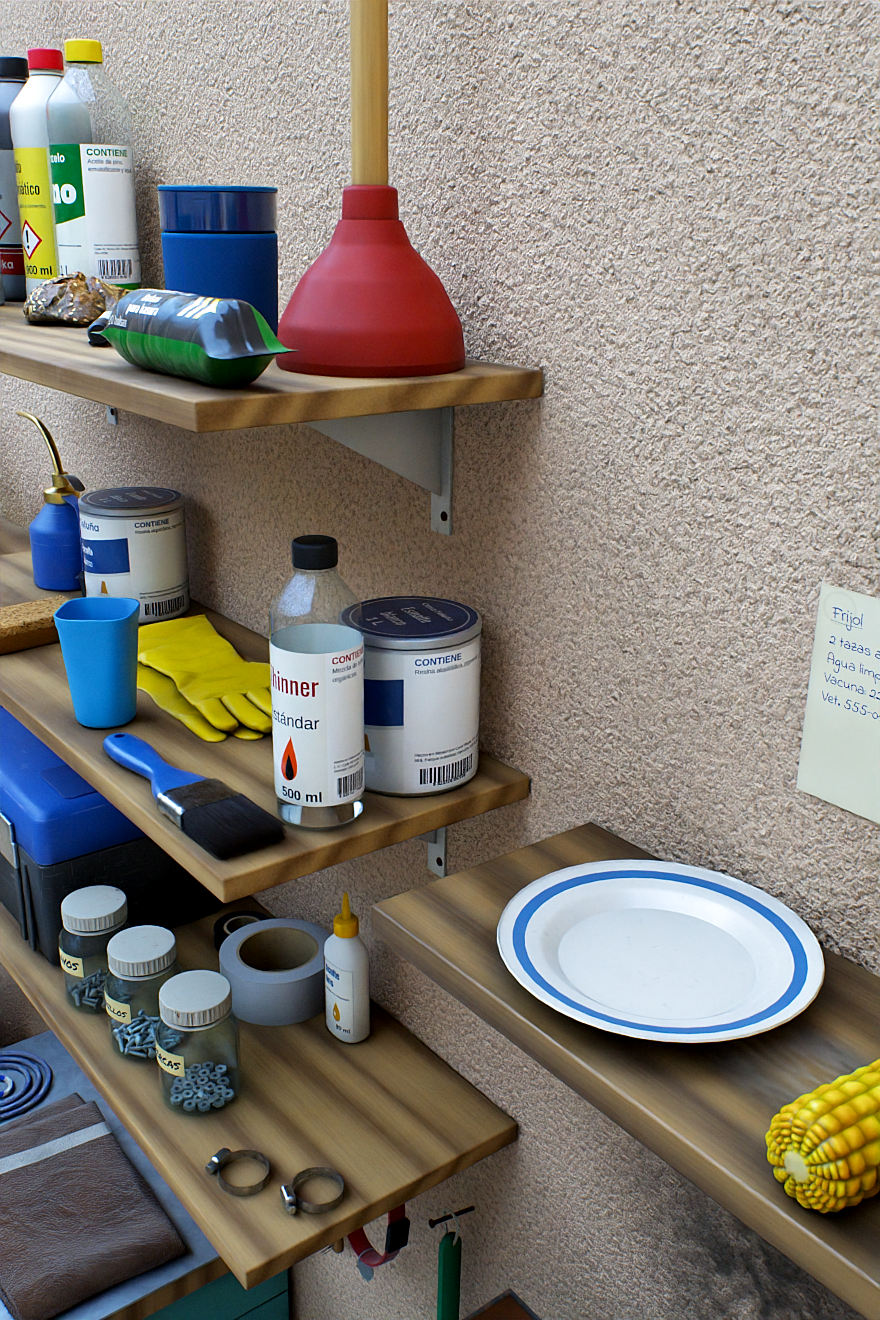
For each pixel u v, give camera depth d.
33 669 1.173
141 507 1.259
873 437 0.669
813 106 0.659
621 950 0.747
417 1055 1.157
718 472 0.759
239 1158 1.029
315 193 1.045
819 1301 0.829
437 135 0.906
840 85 0.644
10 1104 1.639
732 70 0.695
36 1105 1.649
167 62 1.202
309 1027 1.194
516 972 0.701
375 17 0.790
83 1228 1.425
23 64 1.350
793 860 0.772
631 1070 0.650
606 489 0.839
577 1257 1.045
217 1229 0.957
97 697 1.024
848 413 0.679
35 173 1.284
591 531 0.859
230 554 1.300
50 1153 1.536
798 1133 0.550
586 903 0.786
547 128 0.817
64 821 1.232
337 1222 0.966
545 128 0.818
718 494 0.762
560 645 0.908
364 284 0.809
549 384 0.863
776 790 0.772
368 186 0.820
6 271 1.395
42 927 1.277
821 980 0.694
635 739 0.864
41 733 1.055
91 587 1.298
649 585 0.824
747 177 0.701
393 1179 1.009
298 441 1.146
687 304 0.753
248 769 0.969
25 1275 1.356
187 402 0.716
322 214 1.043
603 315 0.810
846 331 0.670
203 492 1.322
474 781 0.954
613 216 0.786
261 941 1.268
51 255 1.310
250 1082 1.119
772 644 0.752
